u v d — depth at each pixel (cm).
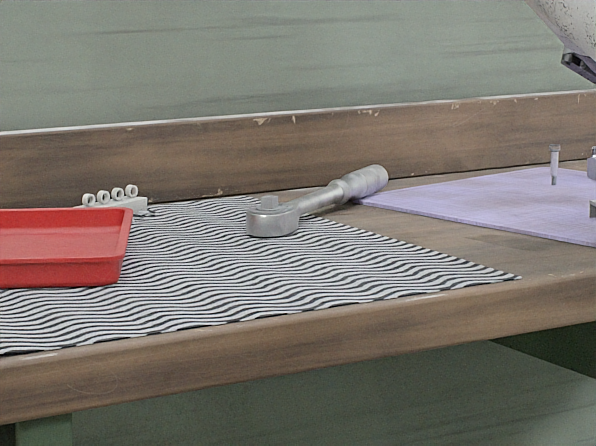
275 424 160.1
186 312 102.1
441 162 162.2
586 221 132.8
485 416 175.1
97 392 93.9
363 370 164.9
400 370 167.6
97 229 128.1
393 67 160.6
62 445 96.5
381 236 127.9
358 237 127.5
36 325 98.8
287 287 109.2
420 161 160.7
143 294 107.4
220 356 98.1
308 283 110.3
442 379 170.9
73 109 142.5
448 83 164.7
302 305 103.8
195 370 97.3
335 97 157.4
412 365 168.4
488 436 175.8
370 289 108.5
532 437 179.5
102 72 143.4
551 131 169.5
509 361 175.7
